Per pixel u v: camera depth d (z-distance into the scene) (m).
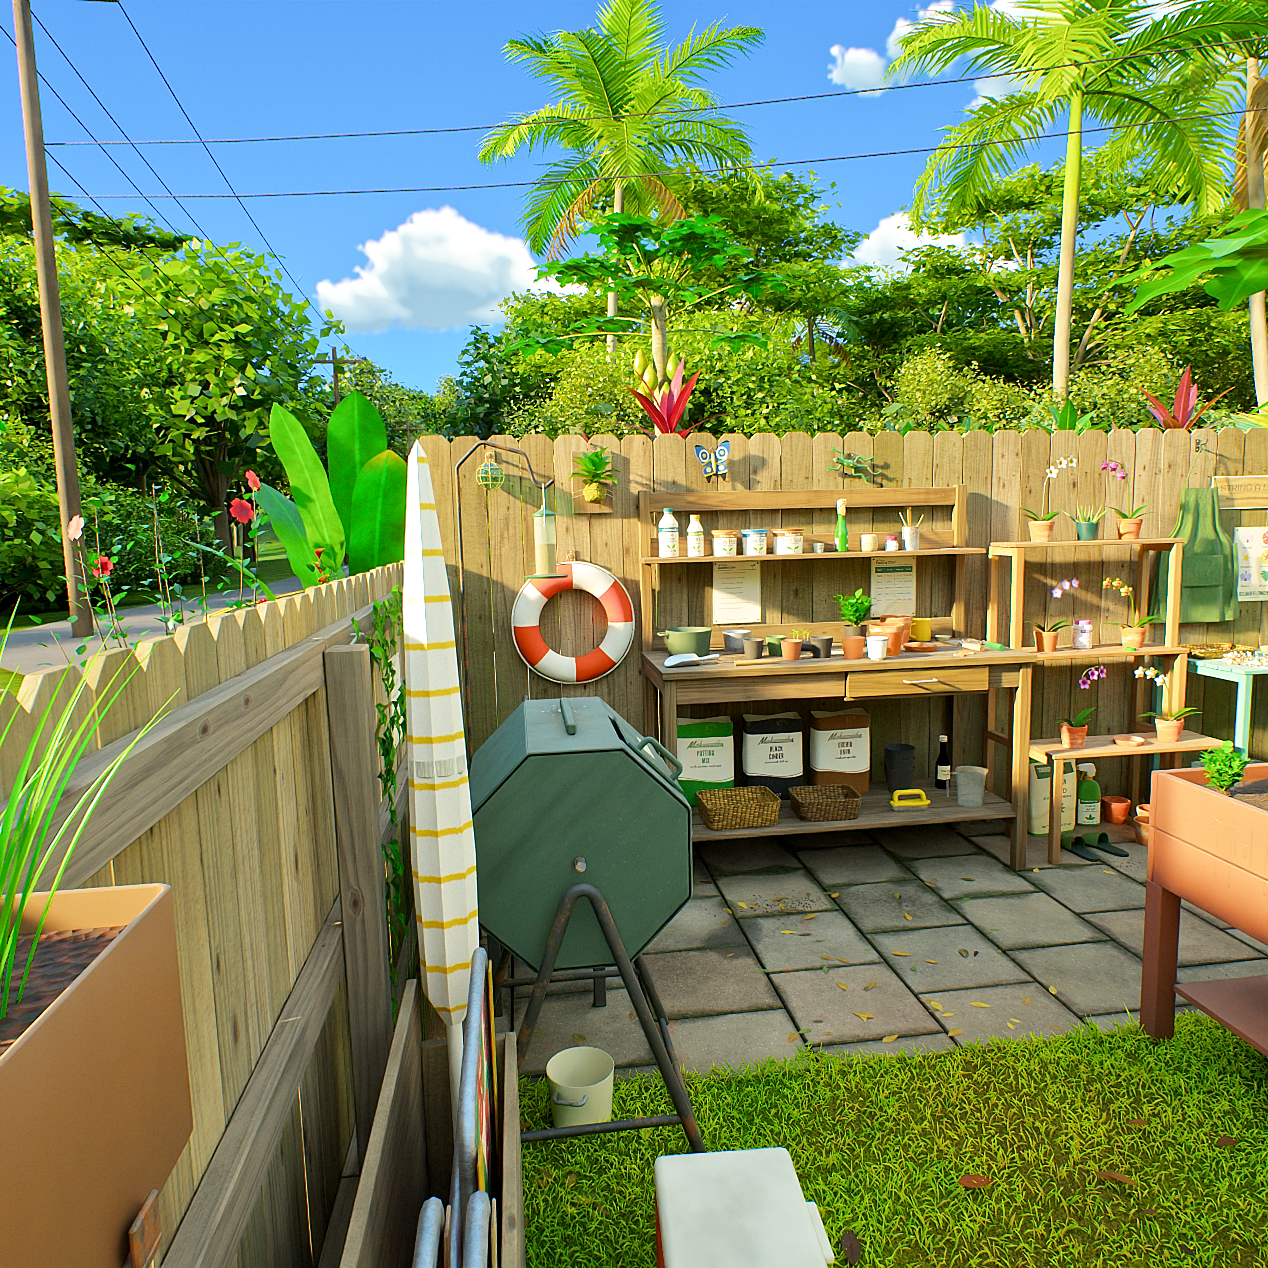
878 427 17.411
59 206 45.269
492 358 37.312
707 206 28.800
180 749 0.852
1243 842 2.056
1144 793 4.289
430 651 1.508
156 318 32.297
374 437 4.903
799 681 3.348
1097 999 2.610
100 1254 0.343
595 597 3.794
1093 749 3.627
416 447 1.521
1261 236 1.432
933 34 14.472
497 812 1.775
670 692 3.271
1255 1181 1.882
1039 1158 1.970
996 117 15.878
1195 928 3.038
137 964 0.386
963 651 3.567
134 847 0.834
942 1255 1.721
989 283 31.984
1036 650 3.924
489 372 37.016
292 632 1.447
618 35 25.836
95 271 39.162
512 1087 1.469
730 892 3.426
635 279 4.373
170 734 0.829
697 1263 1.365
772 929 3.107
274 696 1.186
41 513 17.315
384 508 4.711
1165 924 2.342
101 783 0.690
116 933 0.417
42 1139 0.306
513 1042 1.597
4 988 0.344
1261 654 4.050
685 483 3.791
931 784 3.940
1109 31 13.873
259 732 1.111
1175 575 3.891
